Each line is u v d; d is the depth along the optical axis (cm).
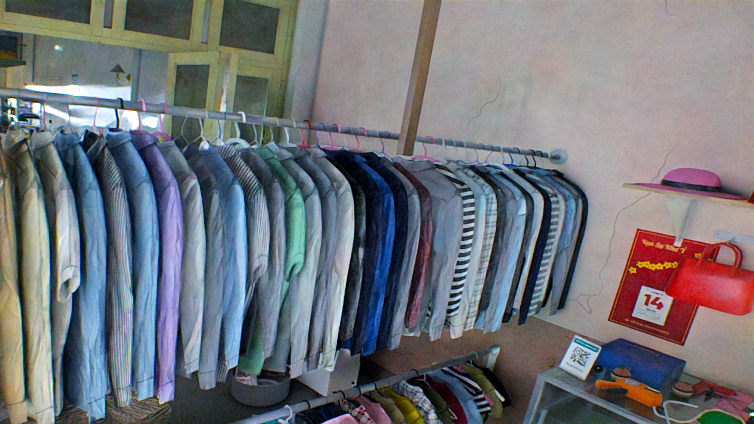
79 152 102.4
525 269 192.5
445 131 274.6
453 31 266.7
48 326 95.7
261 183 124.5
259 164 126.4
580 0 215.6
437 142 178.0
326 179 131.5
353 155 146.7
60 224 92.4
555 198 195.2
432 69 278.7
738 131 176.6
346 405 197.0
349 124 331.8
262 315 129.7
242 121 133.3
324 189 131.0
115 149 113.4
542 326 238.2
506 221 178.8
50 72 989.5
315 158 142.2
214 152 123.4
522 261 190.7
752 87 172.3
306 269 130.6
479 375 233.3
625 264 208.9
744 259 177.4
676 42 189.3
